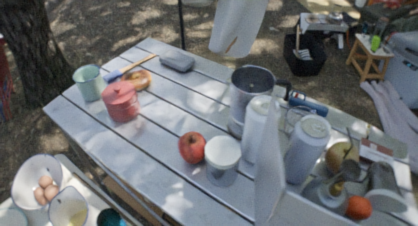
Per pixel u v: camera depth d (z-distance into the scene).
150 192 0.523
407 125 1.495
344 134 0.620
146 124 0.661
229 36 1.488
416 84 1.596
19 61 1.540
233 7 1.386
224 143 0.495
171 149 0.600
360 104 1.762
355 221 0.440
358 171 0.354
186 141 0.532
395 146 0.565
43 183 0.598
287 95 0.550
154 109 0.701
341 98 1.815
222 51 1.529
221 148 0.487
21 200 0.540
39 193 0.573
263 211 0.383
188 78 0.797
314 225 0.277
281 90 0.739
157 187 0.531
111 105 0.619
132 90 0.648
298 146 0.440
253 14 1.465
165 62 0.841
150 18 2.889
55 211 0.450
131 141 0.624
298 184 0.523
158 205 0.503
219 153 0.479
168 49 0.926
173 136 0.629
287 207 0.288
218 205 0.498
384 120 1.583
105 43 2.506
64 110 0.711
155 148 0.604
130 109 0.647
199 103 0.712
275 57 2.222
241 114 0.550
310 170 0.480
